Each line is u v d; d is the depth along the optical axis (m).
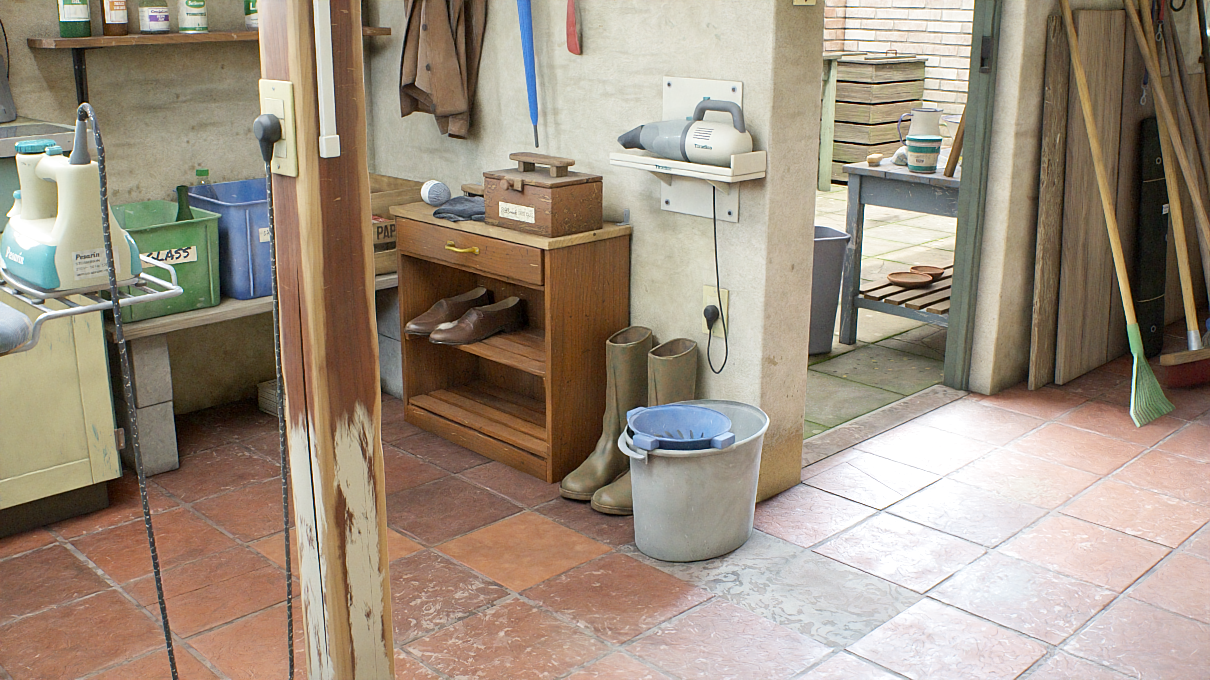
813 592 2.469
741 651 2.246
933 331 4.351
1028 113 3.472
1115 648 2.245
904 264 5.407
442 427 3.296
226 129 3.398
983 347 3.652
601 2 2.934
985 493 2.950
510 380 3.465
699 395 2.958
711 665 2.199
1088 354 3.865
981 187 3.520
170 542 2.674
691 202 2.844
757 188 2.702
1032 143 3.527
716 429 2.645
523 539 2.702
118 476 2.775
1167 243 4.325
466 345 3.163
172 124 3.282
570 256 2.881
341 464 1.631
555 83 3.108
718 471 2.541
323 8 1.457
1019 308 3.686
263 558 2.608
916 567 2.572
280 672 2.167
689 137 2.670
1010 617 2.363
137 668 2.171
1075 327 3.763
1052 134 3.525
